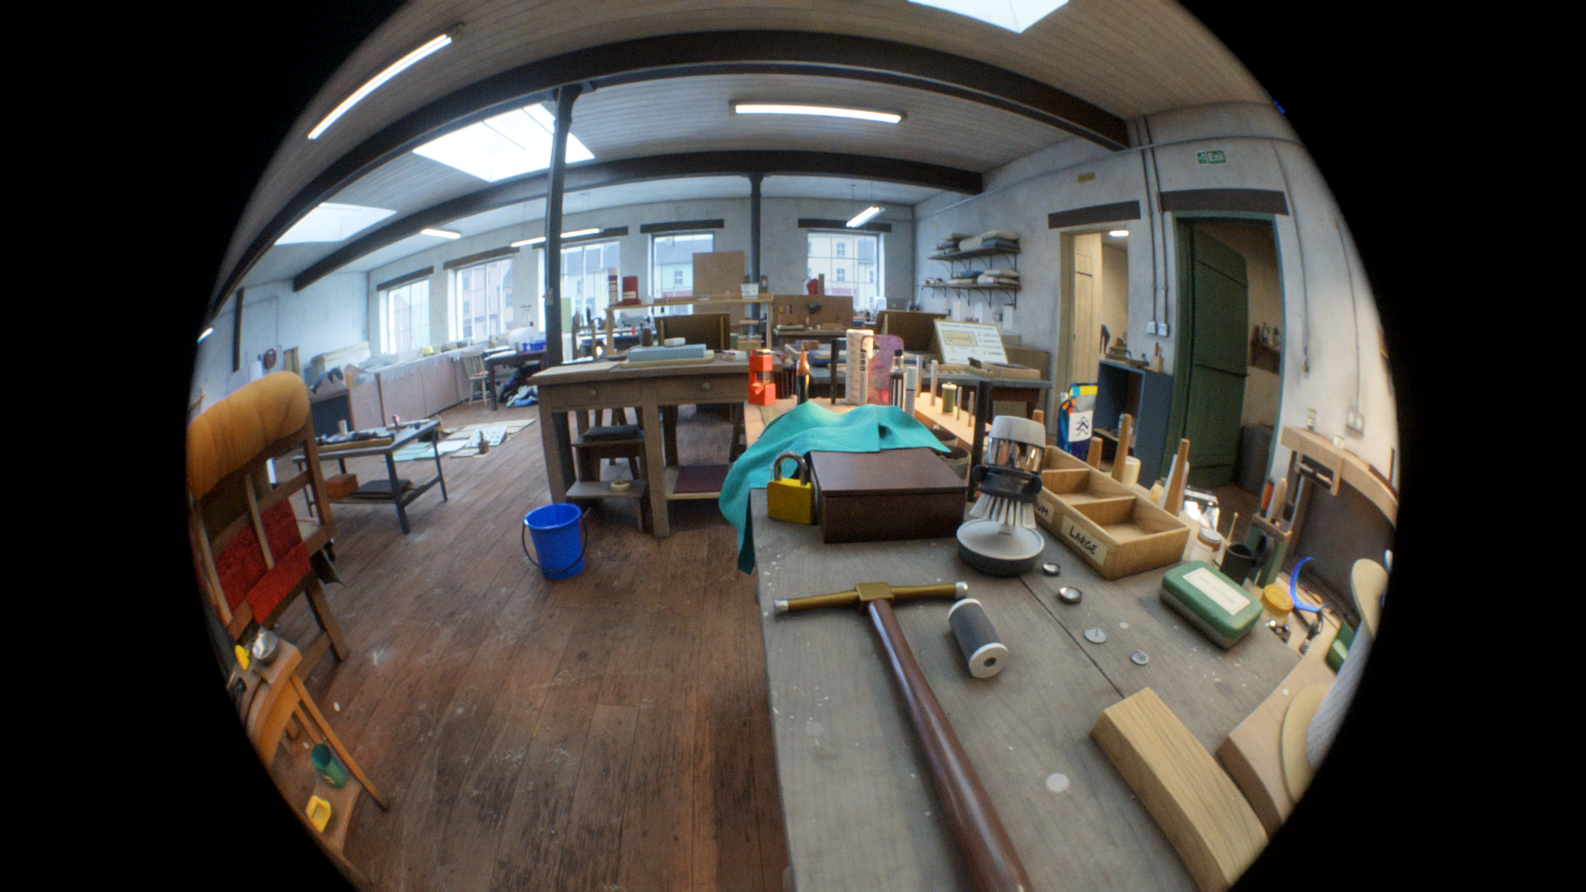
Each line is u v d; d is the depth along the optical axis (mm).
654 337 6854
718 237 7281
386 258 5908
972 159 4421
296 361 4397
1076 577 383
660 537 2399
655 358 2204
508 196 4389
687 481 2576
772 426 694
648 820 904
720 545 2331
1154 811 138
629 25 1716
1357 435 859
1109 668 264
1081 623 319
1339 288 776
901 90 2866
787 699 271
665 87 2761
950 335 2750
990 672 276
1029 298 4464
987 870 132
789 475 592
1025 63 1974
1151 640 281
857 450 559
